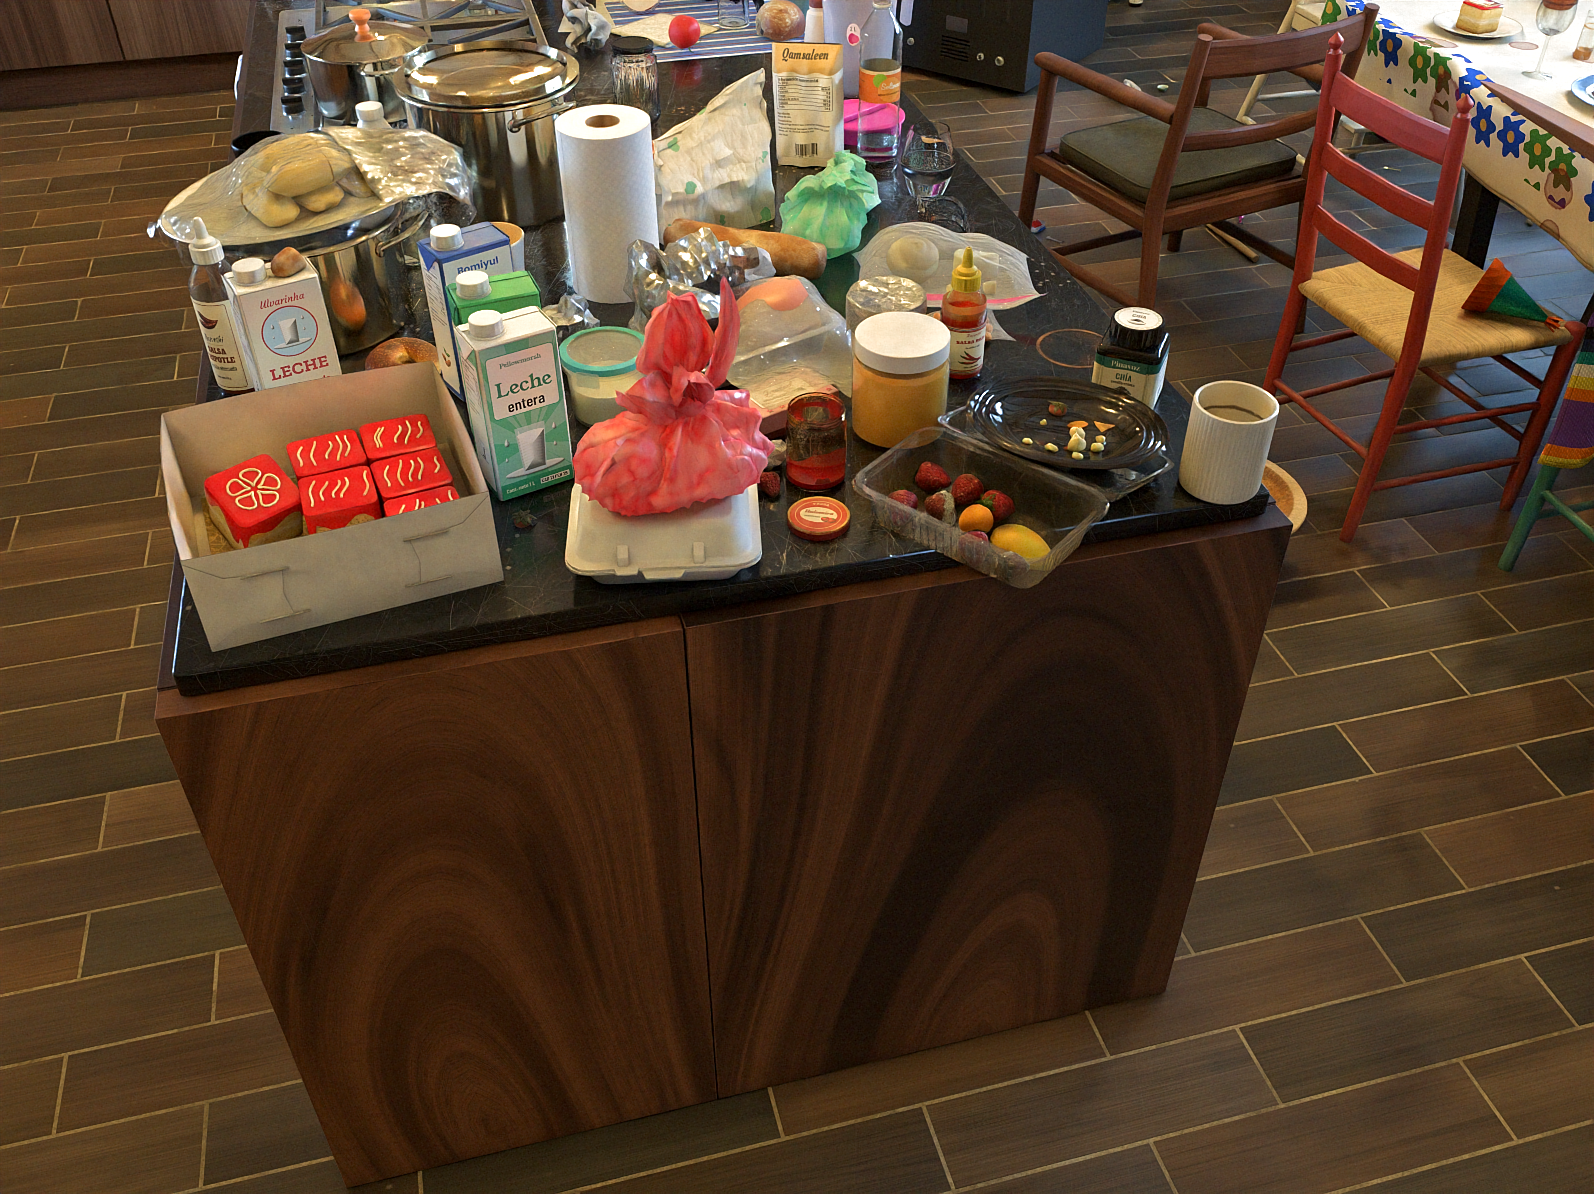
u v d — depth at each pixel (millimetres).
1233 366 3603
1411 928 2226
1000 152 4716
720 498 1405
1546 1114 1976
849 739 1599
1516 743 2547
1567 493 3159
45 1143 1946
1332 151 2770
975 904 1861
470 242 1625
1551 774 2485
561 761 1503
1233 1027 2087
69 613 2840
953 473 1595
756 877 1708
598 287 1905
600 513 1406
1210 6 5968
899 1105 1989
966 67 5151
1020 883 1858
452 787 1485
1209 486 1534
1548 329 2825
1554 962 2175
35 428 3383
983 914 1880
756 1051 1942
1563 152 2835
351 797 1457
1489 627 2798
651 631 1429
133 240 4197
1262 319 3799
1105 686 1658
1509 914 2247
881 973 1904
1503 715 2602
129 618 2828
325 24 2855
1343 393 3498
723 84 2588
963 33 5087
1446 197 2516
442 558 1397
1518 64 3131
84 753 2533
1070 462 1513
